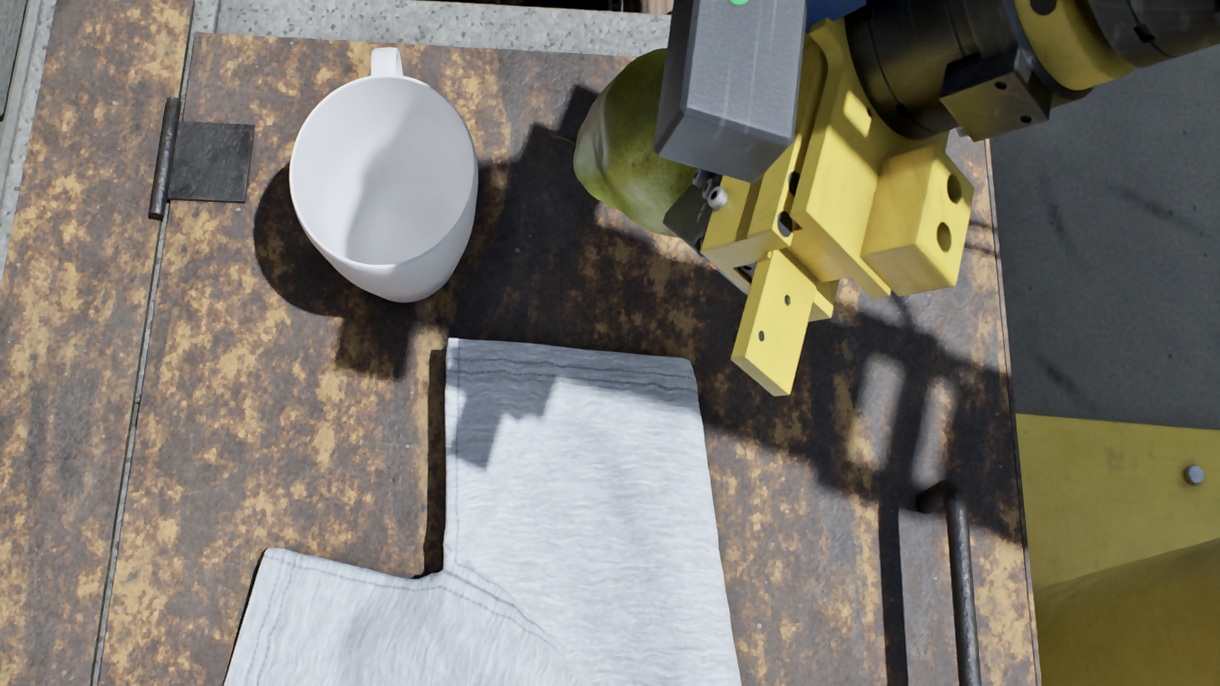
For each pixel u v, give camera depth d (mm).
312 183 486
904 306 547
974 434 529
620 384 516
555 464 505
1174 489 1148
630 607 479
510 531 495
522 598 487
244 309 523
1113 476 1147
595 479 503
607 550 491
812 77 299
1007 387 538
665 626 470
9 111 574
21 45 585
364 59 567
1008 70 256
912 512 516
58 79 553
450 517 475
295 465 502
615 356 522
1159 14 237
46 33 564
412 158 526
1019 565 512
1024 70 258
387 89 484
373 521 497
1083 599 888
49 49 557
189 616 480
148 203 536
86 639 475
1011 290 1218
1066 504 1135
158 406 506
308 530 494
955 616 462
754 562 504
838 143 286
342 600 479
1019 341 1200
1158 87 1310
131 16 566
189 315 520
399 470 505
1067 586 950
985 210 566
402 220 536
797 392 529
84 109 549
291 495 498
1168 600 752
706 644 466
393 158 525
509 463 496
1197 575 729
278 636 473
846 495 516
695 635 467
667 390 514
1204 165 1283
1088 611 868
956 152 575
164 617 479
